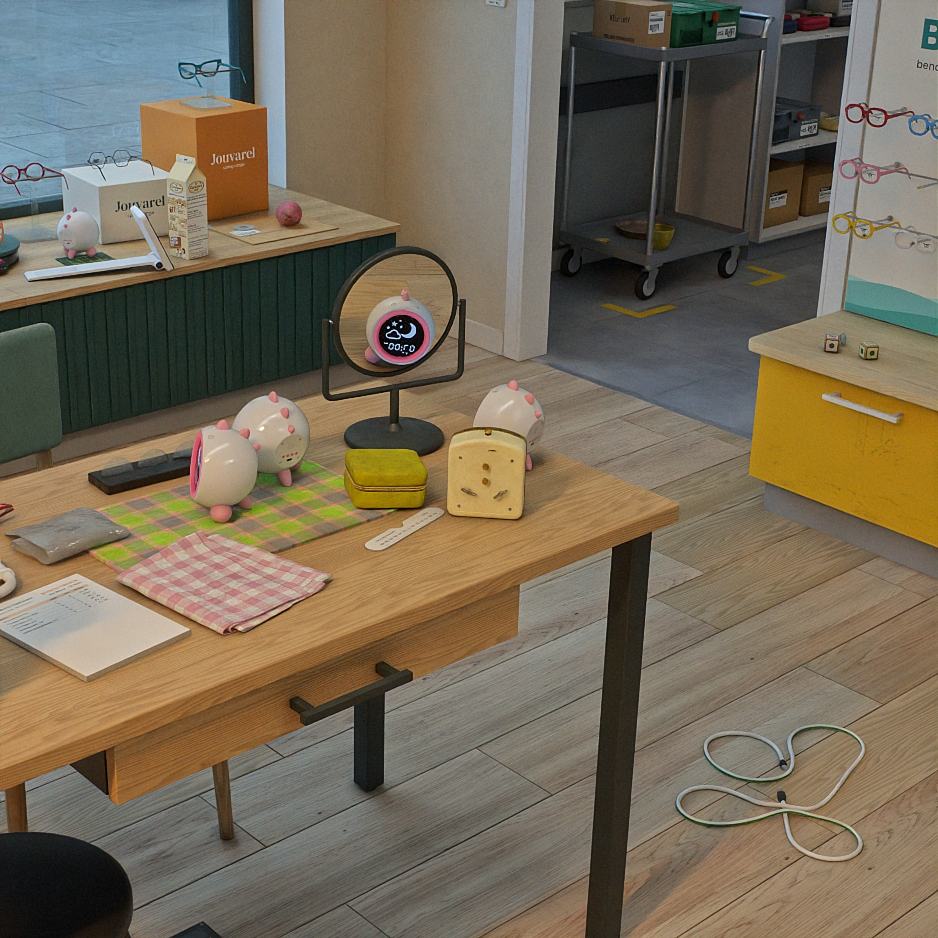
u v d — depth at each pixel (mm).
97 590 1991
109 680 1812
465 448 2198
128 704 1767
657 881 2735
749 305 5768
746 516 4107
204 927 2590
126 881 1972
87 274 4216
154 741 1786
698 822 2886
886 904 2696
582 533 2200
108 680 1812
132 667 1840
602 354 5232
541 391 4900
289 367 4693
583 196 6095
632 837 2847
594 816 2493
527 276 5049
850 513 3885
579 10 5790
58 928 1891
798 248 6501
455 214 5207
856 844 2847
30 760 1671
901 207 3967
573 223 6103
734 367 5156
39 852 2021
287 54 5009
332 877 2721
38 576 2039
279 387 4736
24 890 1955
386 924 2614
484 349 5244
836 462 3879
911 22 3829
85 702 1768
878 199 4009
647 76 6114
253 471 2178
